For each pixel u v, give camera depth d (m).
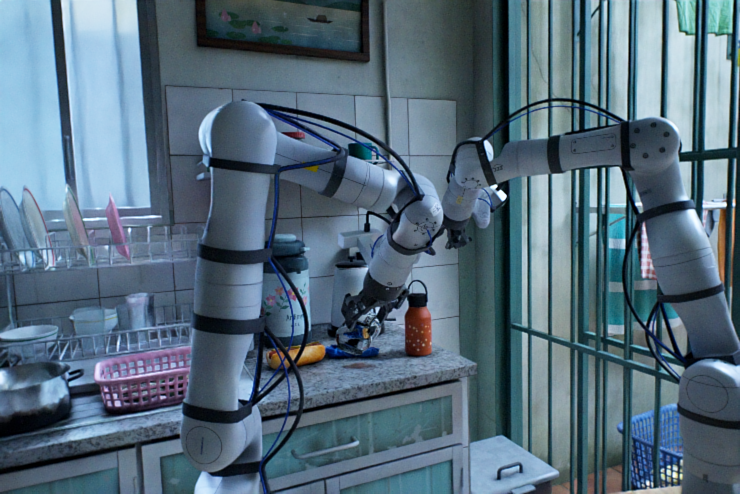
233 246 0.693
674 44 2.373
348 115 1.756
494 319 1.931
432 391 1.290
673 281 0.882
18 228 1.292
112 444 0.989
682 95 2.419
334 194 0.795
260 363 0.760
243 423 0.752
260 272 0.731
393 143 1.831
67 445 0.958
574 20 1.567
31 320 1.370
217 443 0.718
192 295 1.595
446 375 1.284
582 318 1.729
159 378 1.078
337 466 1.200
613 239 2.133
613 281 2.148
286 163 0.779
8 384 1.097
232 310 0.703
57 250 1.442
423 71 1.868
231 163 0.673
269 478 1.135
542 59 2.078
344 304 1.020
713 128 2.523
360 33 1.753
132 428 1.003
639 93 2.307
